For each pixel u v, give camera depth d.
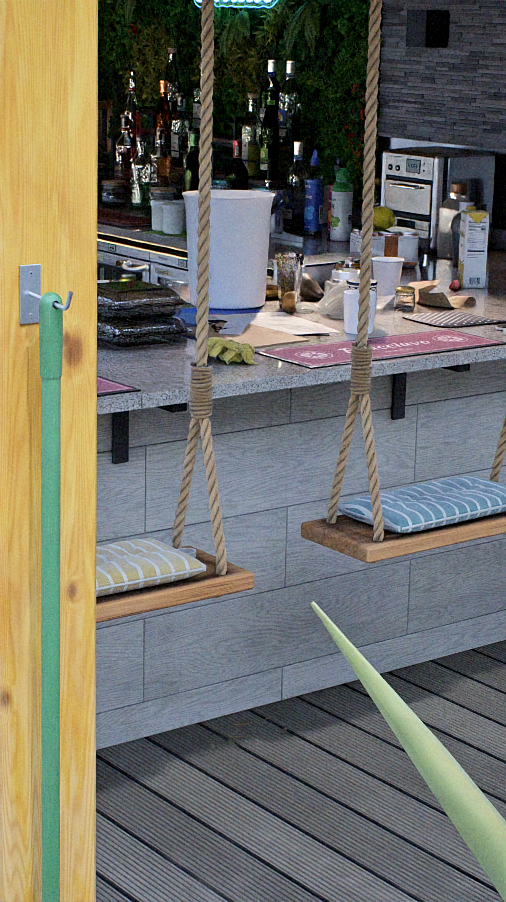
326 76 6.617
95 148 2.109
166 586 3.452
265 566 4.398
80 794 2.302
